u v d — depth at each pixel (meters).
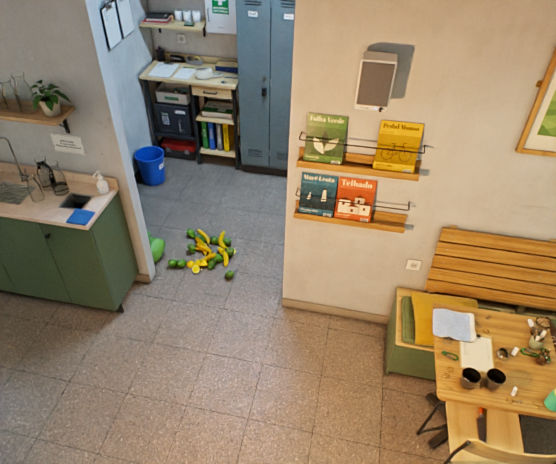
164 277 3.859
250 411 3.026
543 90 2.208
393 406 3.060
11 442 2.871
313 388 3.145
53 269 3.301
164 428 2.945
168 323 3.523
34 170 3.249
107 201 3.090
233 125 4.947
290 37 3.931
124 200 3.284
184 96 4.655
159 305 3.647
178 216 4.423
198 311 3.605
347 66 2.355
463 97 2.335
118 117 2.928
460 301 2.960
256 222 4.368
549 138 2.363
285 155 4.673
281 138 4.563
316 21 2.248
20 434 2.910
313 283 3.426
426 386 3.165
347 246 3.123
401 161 2.573
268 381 3.179
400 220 2.880
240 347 3.371
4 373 3.215
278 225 4.339
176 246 4.127
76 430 2.933
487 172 2.568
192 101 4.577
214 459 2.810
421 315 2.901
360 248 3.110
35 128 3.035
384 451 2.851
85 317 3.563
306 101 2.519
